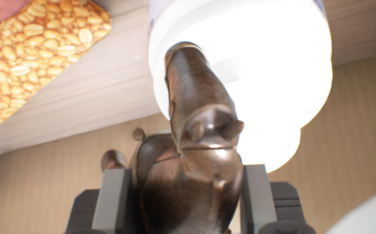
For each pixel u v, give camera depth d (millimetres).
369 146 494
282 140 329
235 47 336
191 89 206
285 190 224
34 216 540
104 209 209
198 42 336
